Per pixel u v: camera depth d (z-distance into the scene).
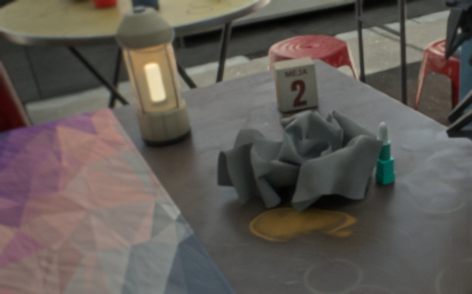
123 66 3.646
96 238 0.738
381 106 1.045
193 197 0.813
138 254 0.705
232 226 0.747
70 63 3.749
